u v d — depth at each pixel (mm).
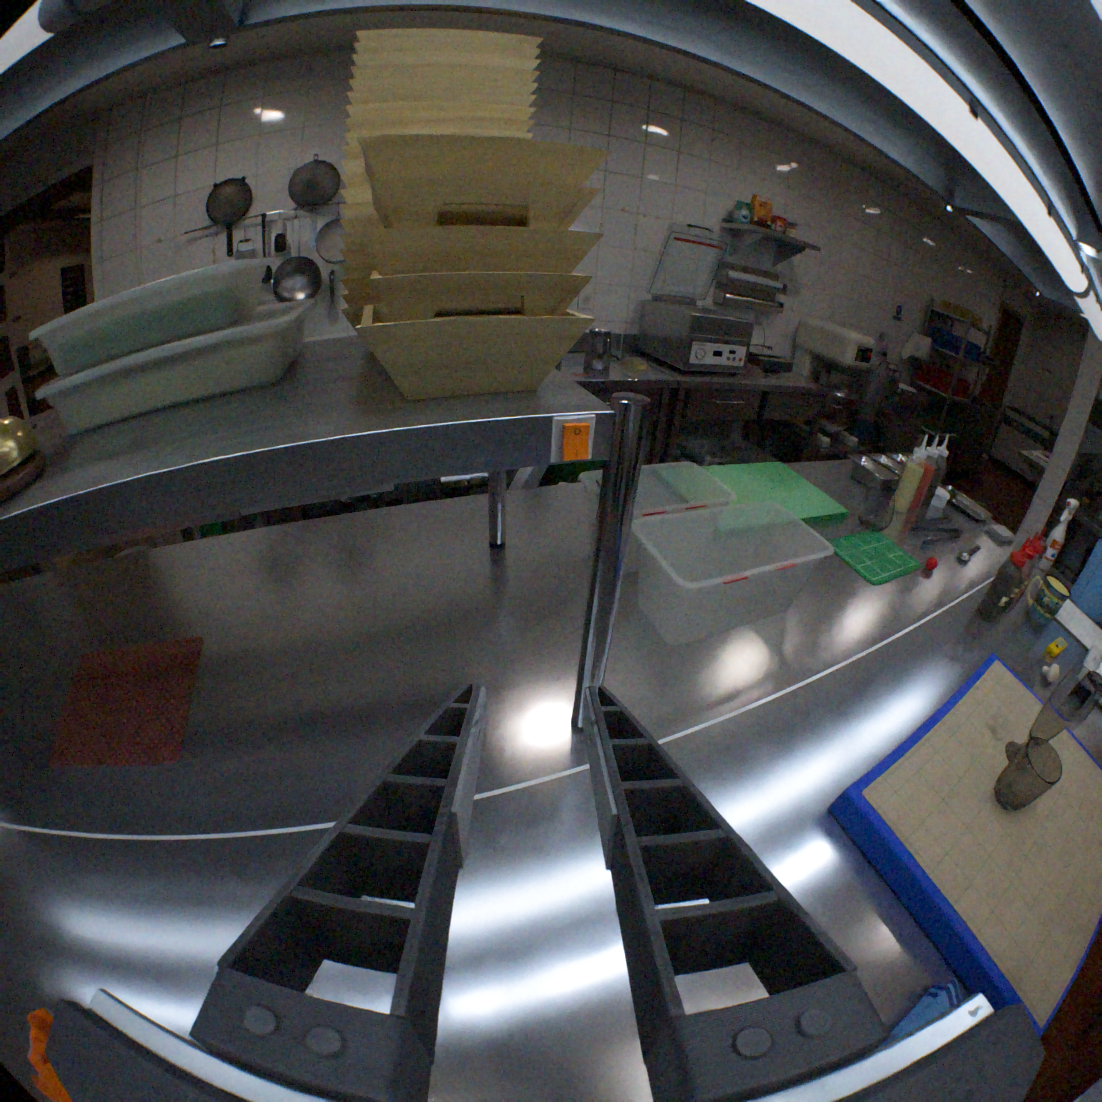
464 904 394
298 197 1398
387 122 337
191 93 857
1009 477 4574
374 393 371
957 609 854
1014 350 4105
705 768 555
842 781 531
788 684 677
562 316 337
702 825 75
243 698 561
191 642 620
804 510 1115
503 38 308
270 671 610
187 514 269
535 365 367
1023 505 3810
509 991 320
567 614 779
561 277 307
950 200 587
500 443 342
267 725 534
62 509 213
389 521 964
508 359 353
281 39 819
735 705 642
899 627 797
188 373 342
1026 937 241
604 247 2101
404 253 271
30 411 1441
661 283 2318
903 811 435
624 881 64
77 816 320
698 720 619
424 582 814
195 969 245
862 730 601
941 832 401
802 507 1127
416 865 64
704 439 3047
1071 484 1519
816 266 2551
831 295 2725
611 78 1533
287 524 927
